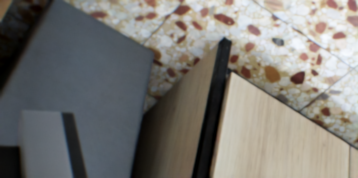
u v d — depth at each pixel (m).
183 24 1.940
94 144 1.710
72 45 1.842
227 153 1.710
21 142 0.097
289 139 1.874
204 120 1.772
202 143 1.711
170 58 2.027
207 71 1.928
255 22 1.915
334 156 1.953
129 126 1.805
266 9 1.883
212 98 1.805
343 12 1.868
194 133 1.784
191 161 1.712
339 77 2.023
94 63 1.853
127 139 1.778
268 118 1.864
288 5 1.868
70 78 1.778
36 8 1.945
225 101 1.806
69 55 1.818
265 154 1.789
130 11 1.925
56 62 1.780
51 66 1.764
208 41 1.973
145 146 2.033
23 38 2.002
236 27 1.932
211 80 1.869
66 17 1.884
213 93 1.817
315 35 1.928
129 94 1.865
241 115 1.807
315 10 1.872
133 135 1.797
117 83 1.862
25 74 1.703
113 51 1.917
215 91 1.824
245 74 2.045
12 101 1.640
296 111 1.983
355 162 1.996
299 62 1.997
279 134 1.859
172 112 1.991
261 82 2.061
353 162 1.991
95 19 1.943
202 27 1.942
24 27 1.995
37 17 1.966
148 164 1.940
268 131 1.839
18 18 1.974
